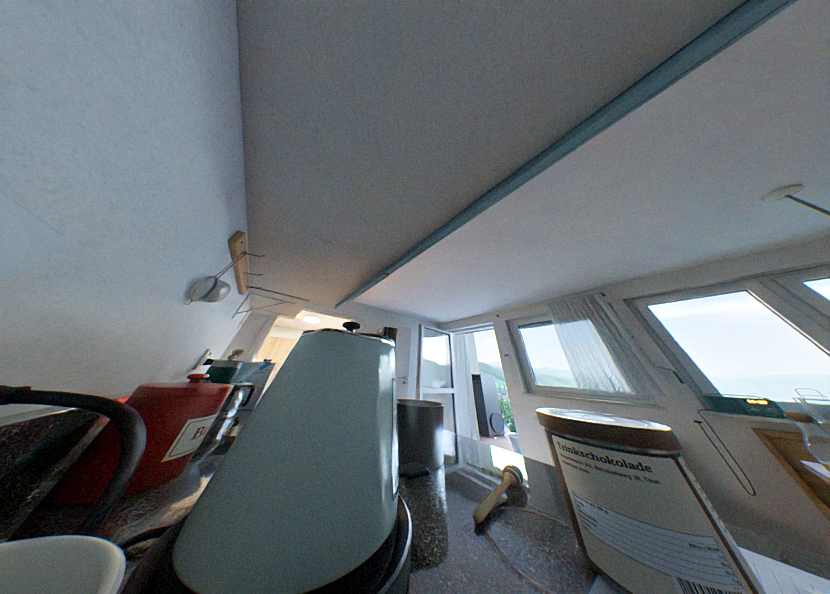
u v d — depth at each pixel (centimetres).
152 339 28.8
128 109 12.6
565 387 194.8
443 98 19.9
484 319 298.5
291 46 17.3
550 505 20.9
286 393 14.8
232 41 16.7
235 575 9.0
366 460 13.3
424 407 30.8
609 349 181.8
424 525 17.0
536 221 123.6
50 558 5.4
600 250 146.1
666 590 11.0
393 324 309.3
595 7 14.6
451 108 20.6
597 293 201.4
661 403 142.9
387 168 27.0
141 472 19.1
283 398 14.5
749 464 111.3
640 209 111.0
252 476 11.4
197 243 27.0
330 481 11.6
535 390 215.1
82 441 22.2
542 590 12.2
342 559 10.2
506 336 258.9
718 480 116.0
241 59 18.2
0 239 9.7
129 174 14.6
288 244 45.0
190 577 9.2
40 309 13.7
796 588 13.3
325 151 25.4
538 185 101.1
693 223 117.9
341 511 11.1
